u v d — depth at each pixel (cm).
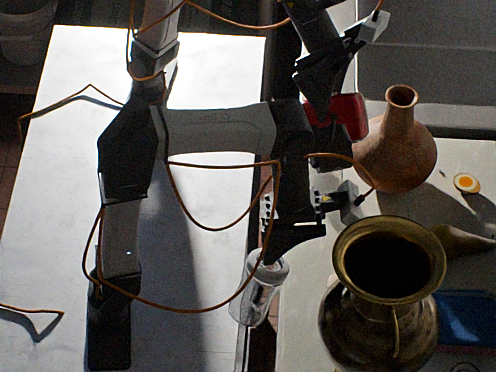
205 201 233.6
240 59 257.7
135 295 198.8
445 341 216.6
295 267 228.8
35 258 224.7
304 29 202.7
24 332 214.6
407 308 189.9
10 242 226.9
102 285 203.6
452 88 300.7
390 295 207.5
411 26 305.8
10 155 361.6
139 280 205.0
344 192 202.1
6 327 215.2
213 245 227.0
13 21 339.2
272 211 190.5
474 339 216.9
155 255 225.4
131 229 196.6
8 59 354.0
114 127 186.8
